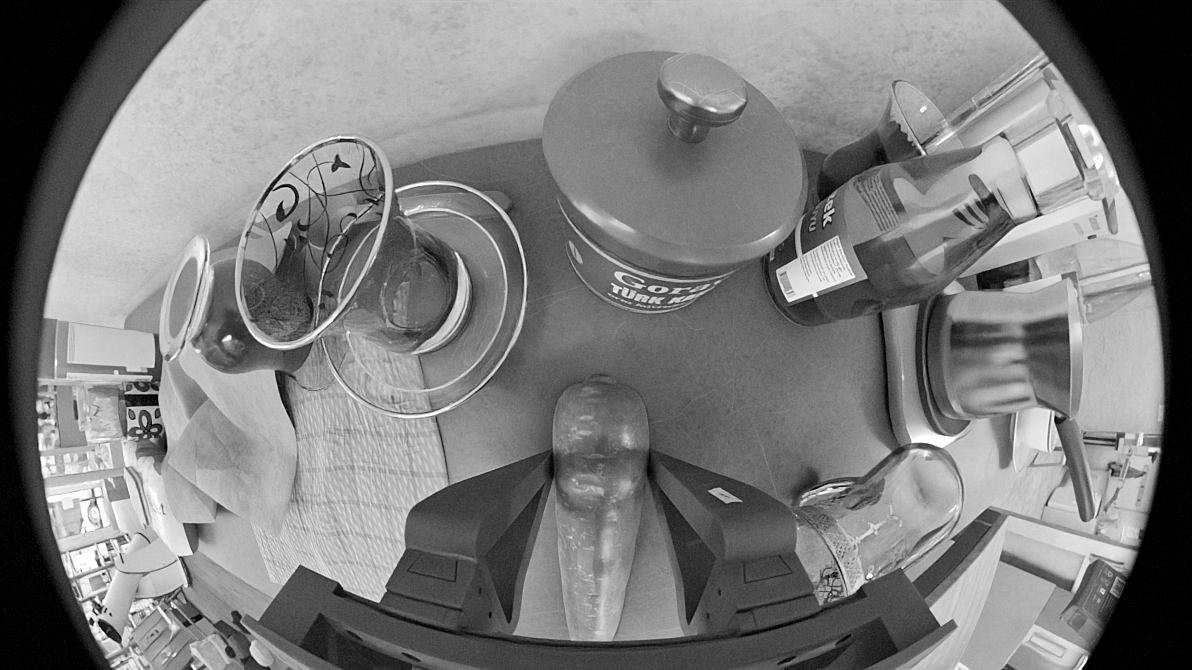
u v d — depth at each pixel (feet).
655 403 0.503
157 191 0.222
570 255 0.459
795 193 0.250
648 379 0.505
